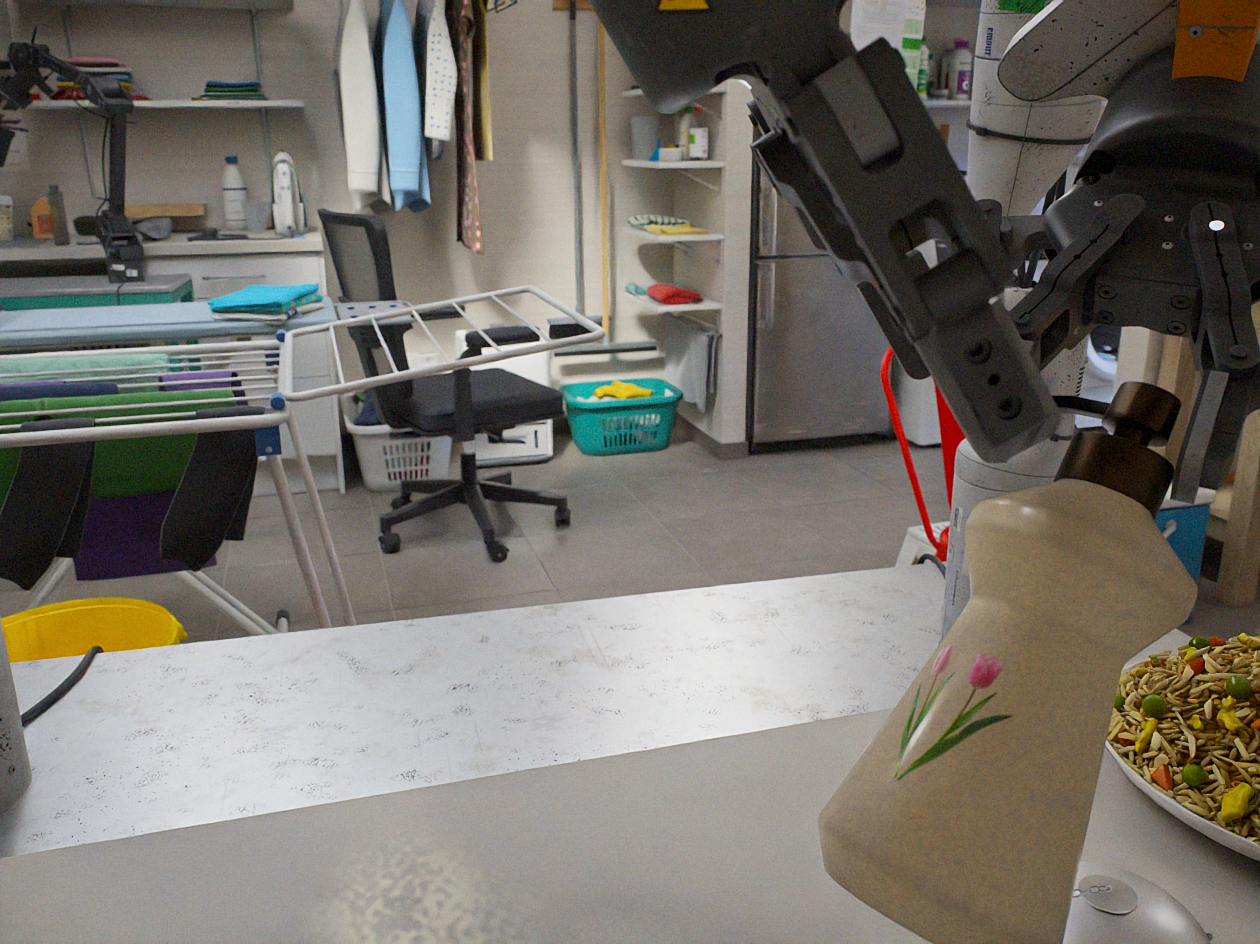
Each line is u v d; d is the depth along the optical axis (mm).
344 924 465
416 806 547
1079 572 299
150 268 3533
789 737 606
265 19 3935
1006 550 313
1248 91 367
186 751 837
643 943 453
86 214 3950
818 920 465
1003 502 318
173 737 857
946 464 2318
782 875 493
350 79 3510
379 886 488
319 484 3953
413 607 2977
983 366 257
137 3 3722
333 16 3995
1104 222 371
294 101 3765
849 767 577
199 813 760
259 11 3922
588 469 4192
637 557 3313
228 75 3952
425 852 511
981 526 323
